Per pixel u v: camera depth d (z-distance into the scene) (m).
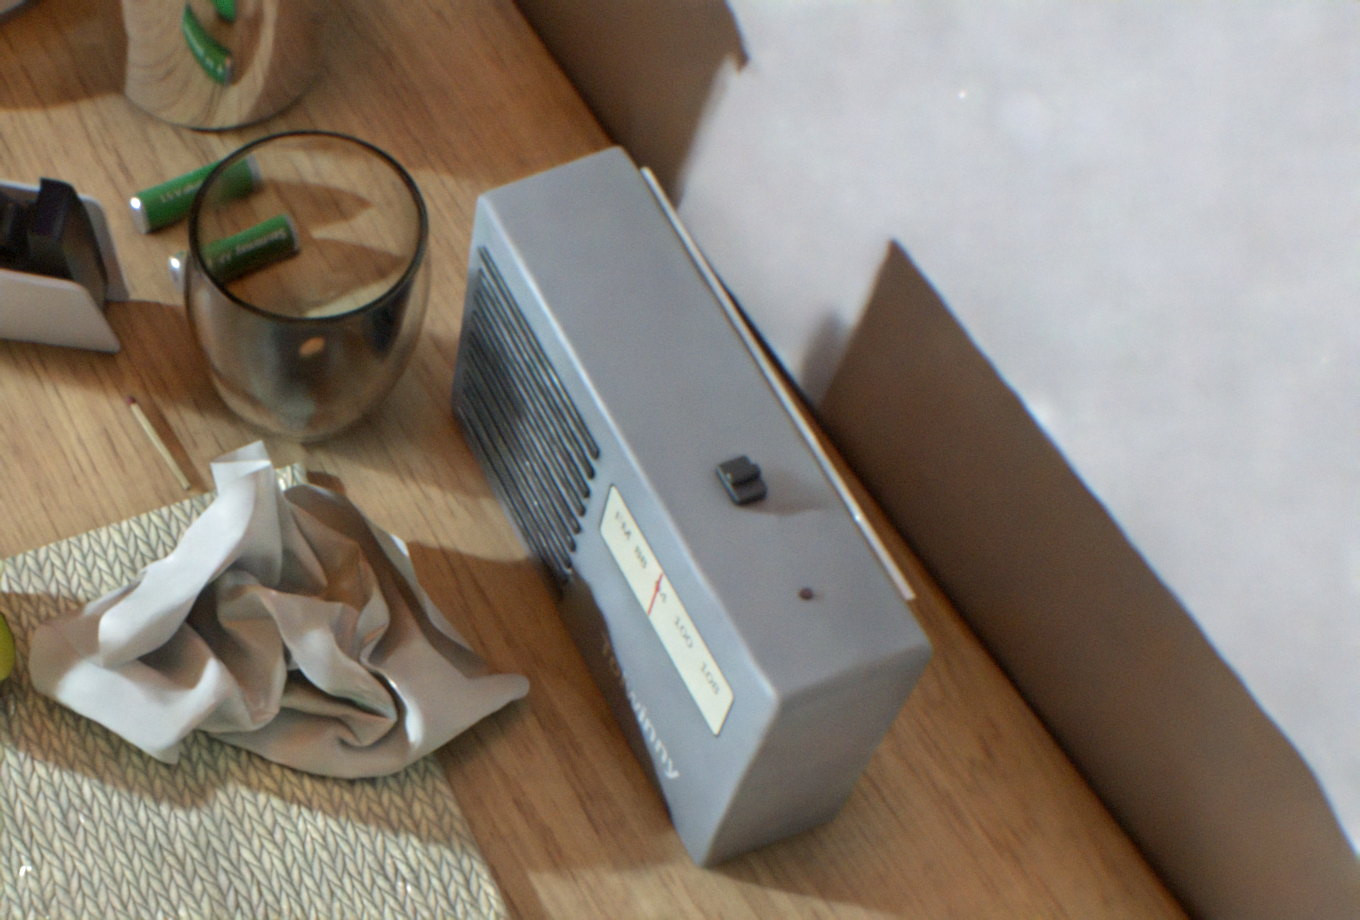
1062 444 0.660
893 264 0.704
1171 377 0.603
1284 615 0.601
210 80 0.817
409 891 0.701
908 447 0.740
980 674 0.735
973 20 0.620
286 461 0.781
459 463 0.778
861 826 0.712
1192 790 0.673
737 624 0.610
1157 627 0.655
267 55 0.812
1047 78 0.601
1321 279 0.539
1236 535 0.606
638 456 0.636
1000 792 0.716
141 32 0.805
